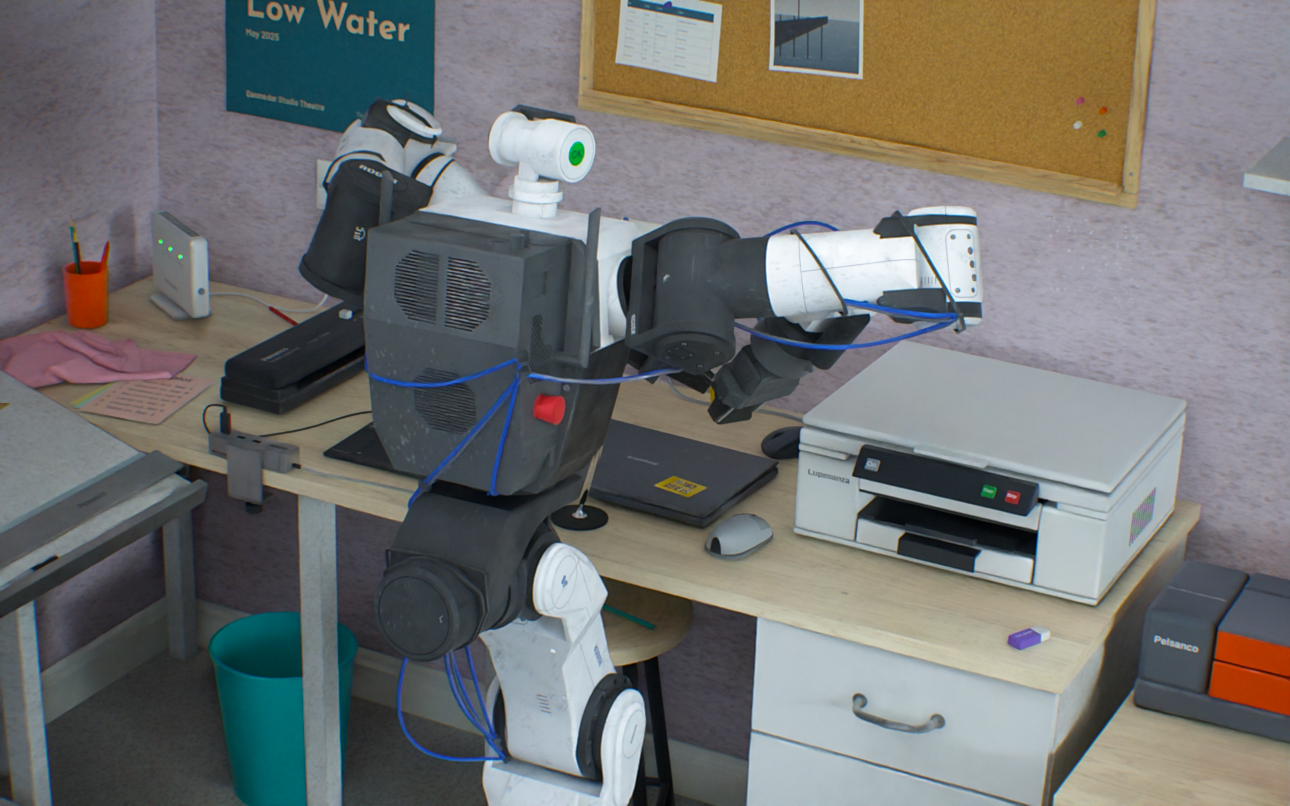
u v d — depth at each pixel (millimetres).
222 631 4094
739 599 3242
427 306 2724
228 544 4505
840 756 3276
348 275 2937
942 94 3561
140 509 3333
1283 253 3411
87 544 3205
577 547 3355
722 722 4118
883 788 3258
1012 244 3600
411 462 2832
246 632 4143
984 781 3182
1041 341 3628
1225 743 3155
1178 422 3443
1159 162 3454
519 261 2664
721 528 3340
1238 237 3435
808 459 3365
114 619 4452
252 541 4475
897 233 2702
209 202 4268
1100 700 3309
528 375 2696
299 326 3890
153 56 4215
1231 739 3165
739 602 3244
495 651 3116
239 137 4192
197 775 4169
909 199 3653
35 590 3112
